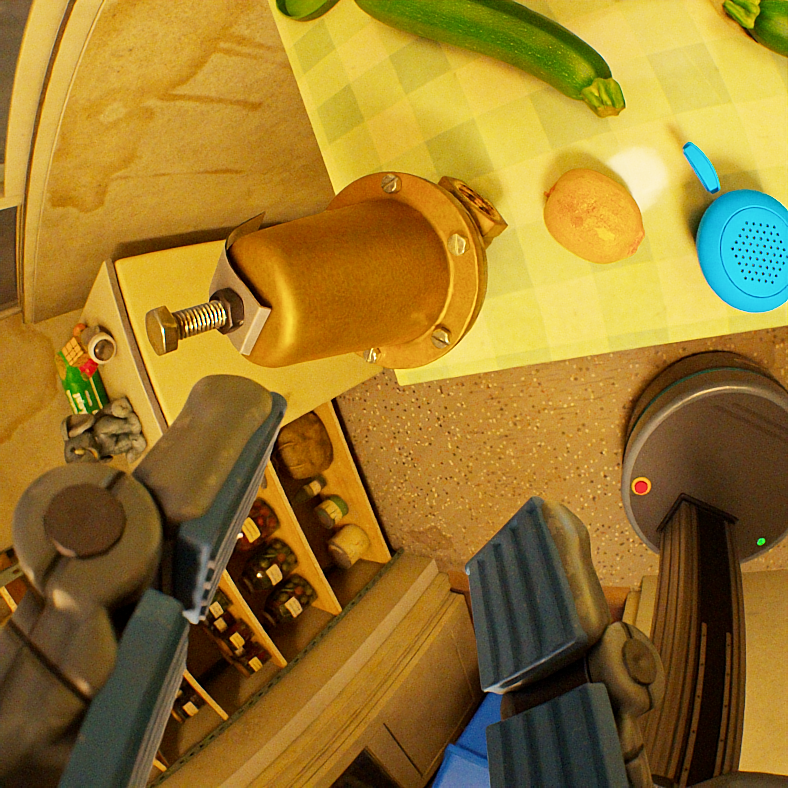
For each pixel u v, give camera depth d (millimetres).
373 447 1650
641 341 206
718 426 640
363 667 1271
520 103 189
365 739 1079
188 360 849
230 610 1268
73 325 1059
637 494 804
